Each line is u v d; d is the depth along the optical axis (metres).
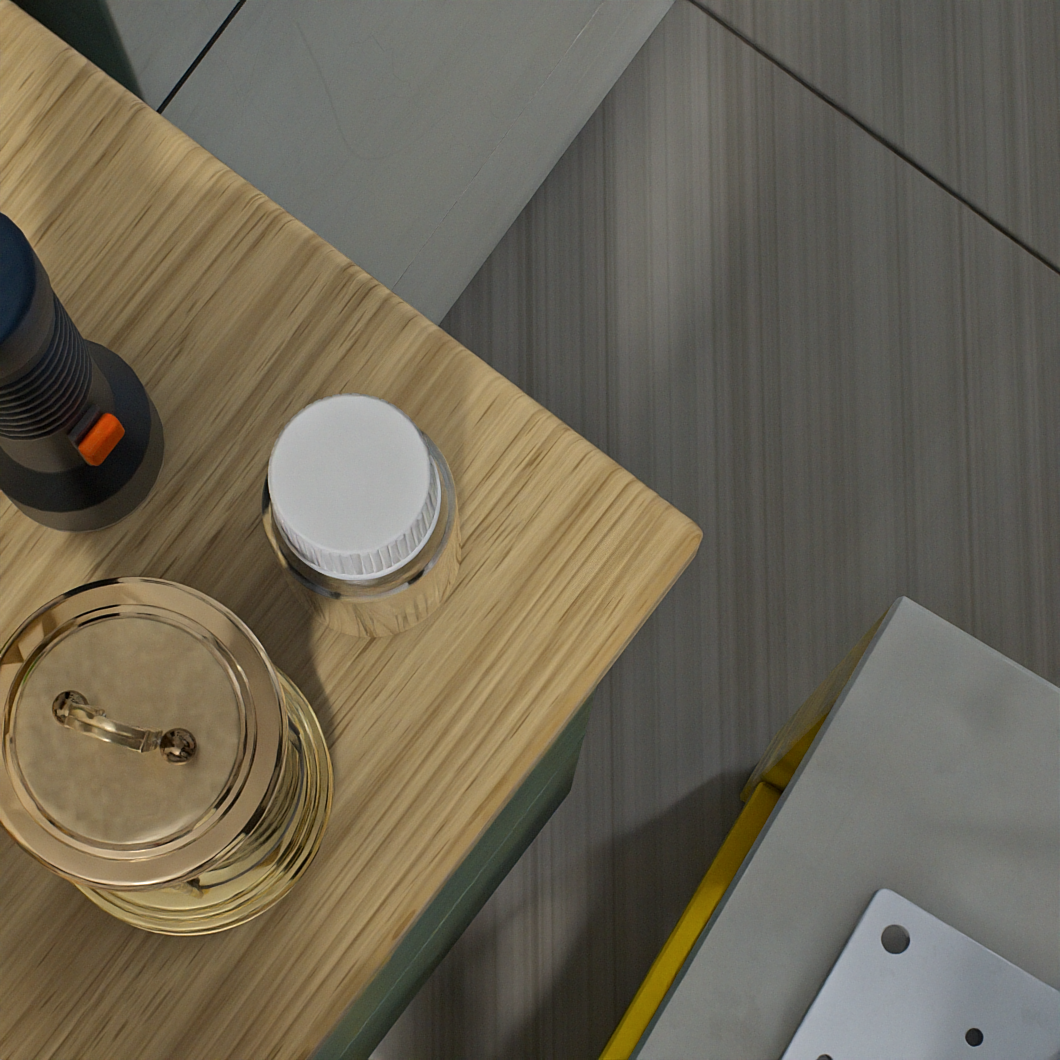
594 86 1.393
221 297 0.614
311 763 0.587
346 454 0.524
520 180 1.373
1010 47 1.457
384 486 0.523
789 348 1.433
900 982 0.907
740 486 1.422
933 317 1.436
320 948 0.593
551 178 1.446
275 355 0.612
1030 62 1.456
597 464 0.609
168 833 0.496
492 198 1.338
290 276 0.615
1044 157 1.448
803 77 1.454
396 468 0.523
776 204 1.445
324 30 0.906
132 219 0.616
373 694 0.601
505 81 1.200
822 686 1.136
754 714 1.405
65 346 0.509
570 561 0.606
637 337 1.434
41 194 0.617
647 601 0.605
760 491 1.422
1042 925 0.920
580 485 0.608
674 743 1.403
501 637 0.603
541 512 0.607
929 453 1.425
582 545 0.606
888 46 1.457
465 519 0.607
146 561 0.605
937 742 0.928
